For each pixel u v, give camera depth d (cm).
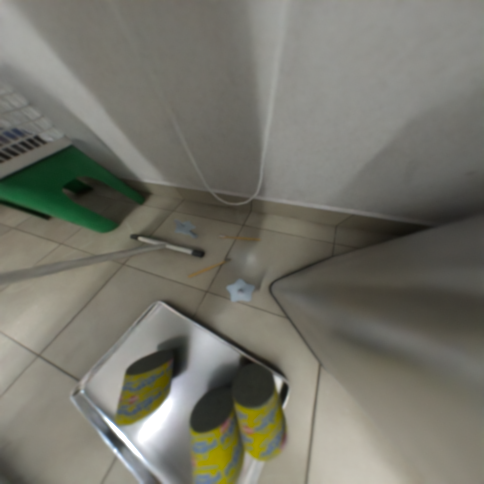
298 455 25.1
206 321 37.7
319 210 45.7
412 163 25.8
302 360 32.1
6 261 53.3
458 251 7.6
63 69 27.0
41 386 32.8
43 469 26.3
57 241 57.0
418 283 6.1
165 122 31.7
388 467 23.9
